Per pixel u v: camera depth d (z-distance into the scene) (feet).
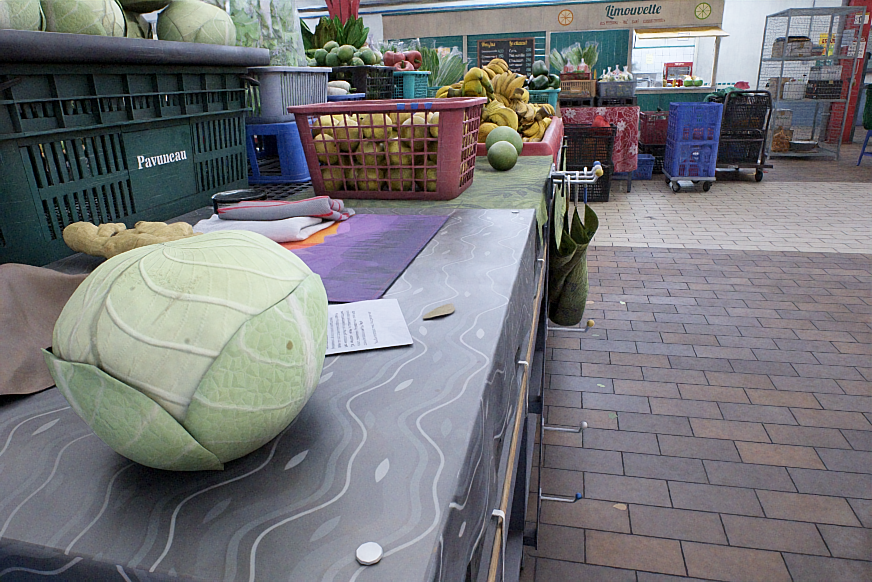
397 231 2.458
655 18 33.806
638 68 41.382
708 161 19.352
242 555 0.790
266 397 0.897
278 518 0.857
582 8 34.493
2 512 0.881
